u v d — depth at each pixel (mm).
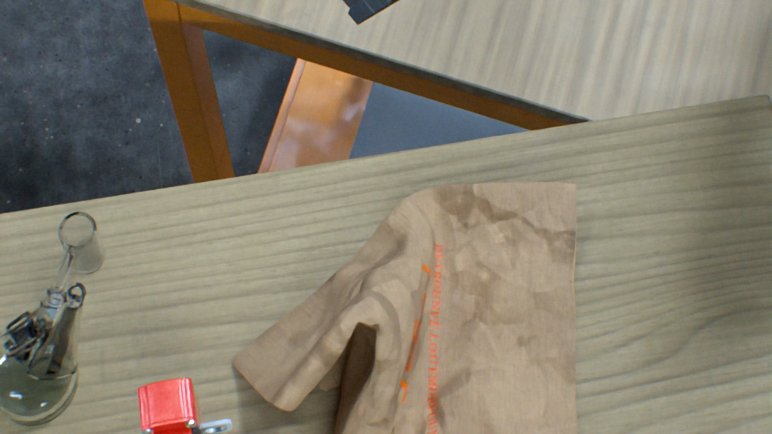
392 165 995
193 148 1533
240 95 2094
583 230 976
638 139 1001
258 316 955
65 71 2111
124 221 982
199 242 976
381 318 868
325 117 1911
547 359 941
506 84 1228
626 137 1001
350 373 912
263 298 960
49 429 928
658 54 1237
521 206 962
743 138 1000
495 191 965
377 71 1267
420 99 1805
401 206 968
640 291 959
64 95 2097
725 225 976
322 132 1903
